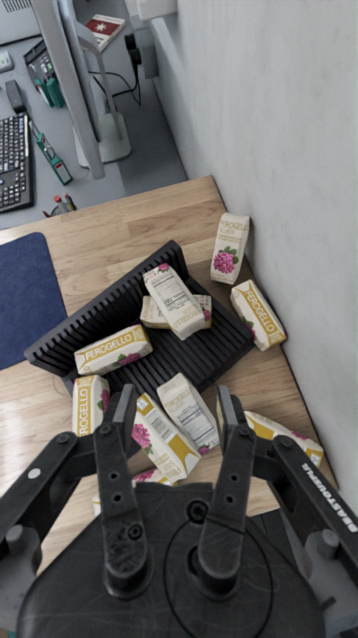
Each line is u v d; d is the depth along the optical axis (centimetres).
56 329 35.7
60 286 47.7
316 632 6.8
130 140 89.6
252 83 29.2
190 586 7.5
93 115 65.1
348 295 22.9
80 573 7.7
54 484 12.3
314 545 9.1
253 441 12.4
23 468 38.2
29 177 85.0
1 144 91.4
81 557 8.1
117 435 12.6
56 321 45.2
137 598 7.2
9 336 45.0
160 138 88.8
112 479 9.9
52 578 7.6
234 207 46.3
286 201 28.8
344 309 23.9
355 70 16.6
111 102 77.7
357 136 17.7
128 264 48.1
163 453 30.3
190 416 32.6
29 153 89.2
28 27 111.3
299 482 10.5
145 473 34.0
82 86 59.3
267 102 27.3
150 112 93.4
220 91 38.6
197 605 7.1
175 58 58.6
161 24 62.8
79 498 36.4
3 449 39.3
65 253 50.0
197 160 63.8
